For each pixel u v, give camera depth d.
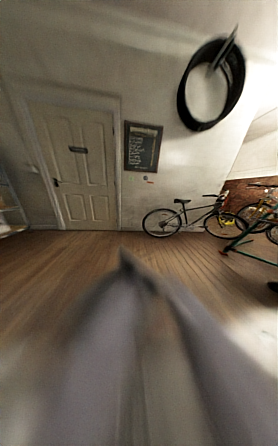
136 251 1.354
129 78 1.091
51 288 0.804
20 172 1.386
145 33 0.969
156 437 0.066
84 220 1.820
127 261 0.099
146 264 1.130
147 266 1.101
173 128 1.327
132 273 0.121
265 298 0.836
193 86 1.166
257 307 0.764
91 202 1.686
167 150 1.436
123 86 1.113
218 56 0.997
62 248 1.315
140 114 1.232
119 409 0.074
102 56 1.007
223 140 1.447
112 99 1.140
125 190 1.638
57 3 0.852
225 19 0.956
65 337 0.551
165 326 0.622
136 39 0.980
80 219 1.808
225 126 1.372
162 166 1.527
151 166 1.503
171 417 0.073
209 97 1.223
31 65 0.990
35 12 0.866
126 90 1.130
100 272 0.984
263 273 1.110
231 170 3.548
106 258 1.184
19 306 0.674
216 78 1.155
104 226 1.913
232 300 0.803
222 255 1.391
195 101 1.227
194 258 1.288
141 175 1.556
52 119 1.184
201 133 1.383
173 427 0.070
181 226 1.701
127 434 0.067
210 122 1.177
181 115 1.213
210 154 1.515
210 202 1.896
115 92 1.100
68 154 1.350
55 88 1.062
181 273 1.036
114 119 1.222
